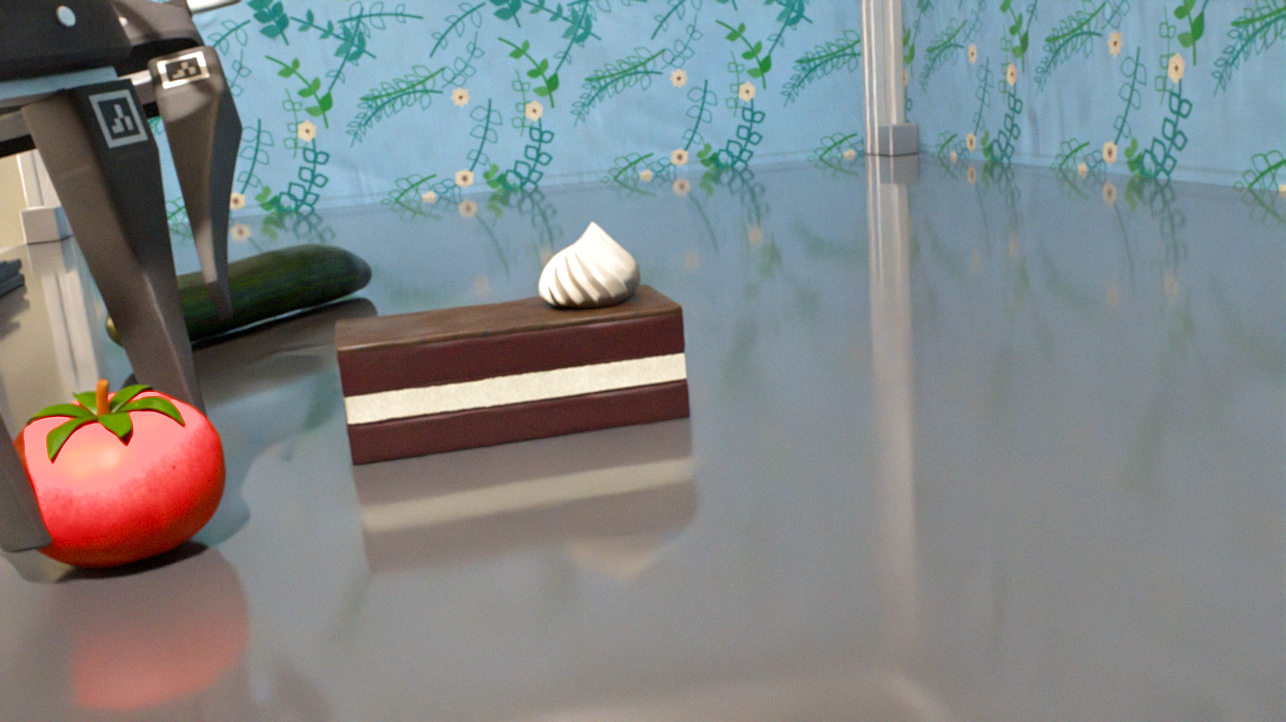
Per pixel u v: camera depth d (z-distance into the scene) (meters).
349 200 1.420
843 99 1.512
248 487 0.394
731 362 0.505
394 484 0.384
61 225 1.302
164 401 0.333
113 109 0.352
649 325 0.419
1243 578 0.268
